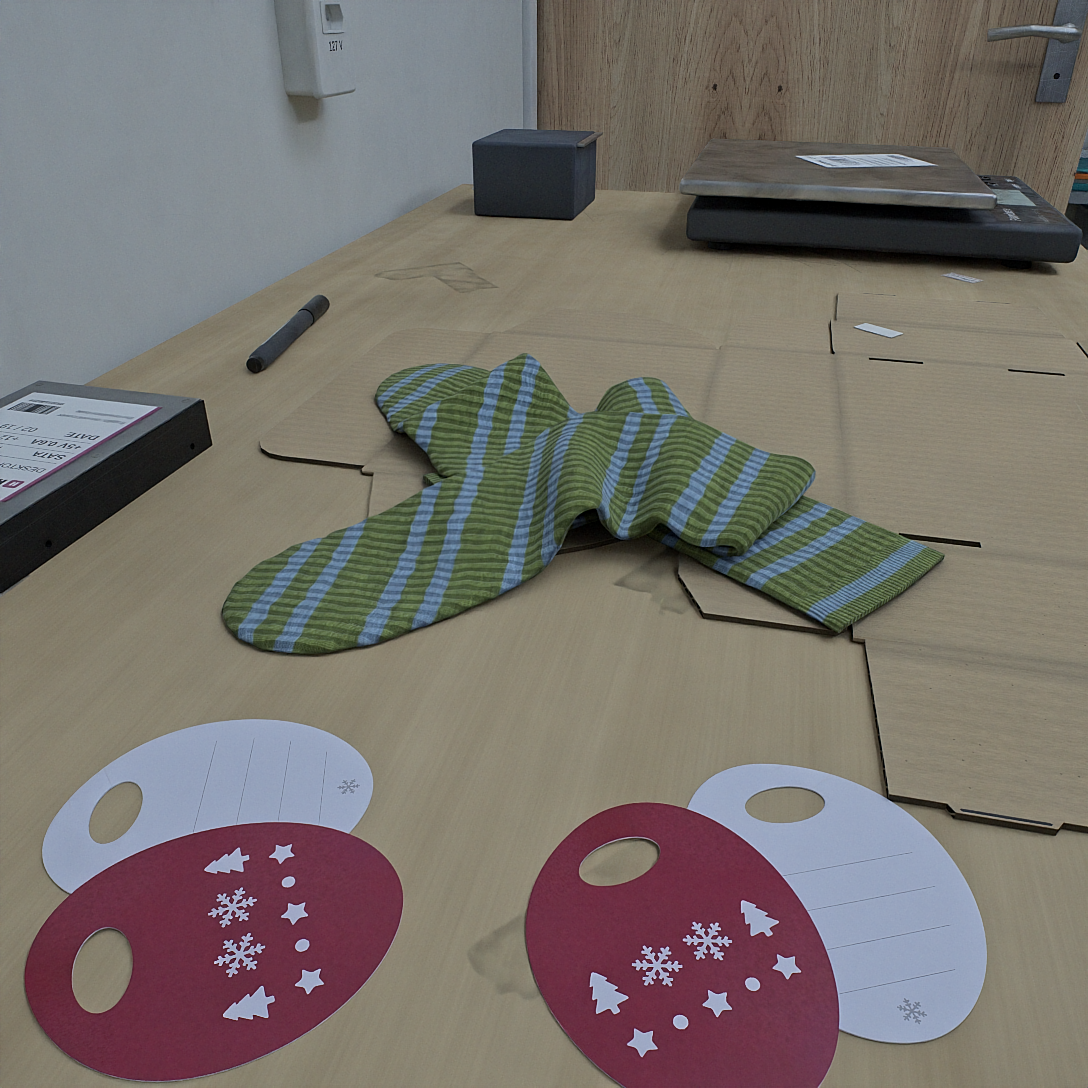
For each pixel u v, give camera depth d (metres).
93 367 0.581
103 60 0.554
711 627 0.340
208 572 0.372
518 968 0.220
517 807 0.264
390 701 0.304
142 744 0.286
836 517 0.397
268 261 0.768
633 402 0.445
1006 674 0.312
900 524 0.401
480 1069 0.199
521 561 0.365
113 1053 0.200
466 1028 0.207
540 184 0.956
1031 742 0.283
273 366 0.582
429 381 0.529
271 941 0.225
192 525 0.406
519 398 0.466
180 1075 0.196
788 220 0.811
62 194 0.537
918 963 0.220
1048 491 0.429
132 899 0.234
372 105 0.920
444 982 0.217
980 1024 0.207
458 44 1.129
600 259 0.824
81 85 0.540
